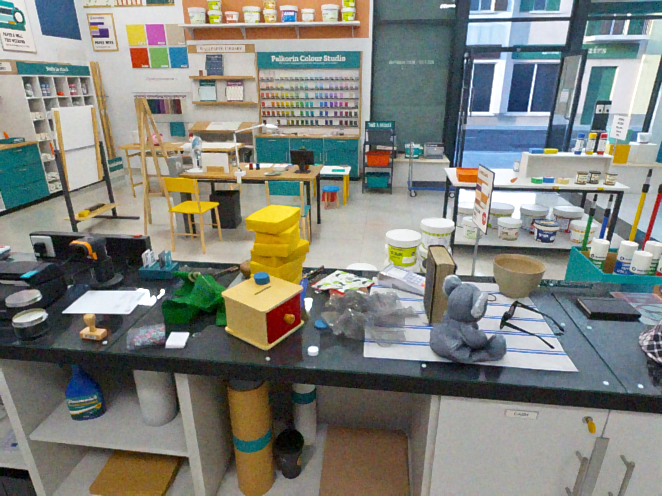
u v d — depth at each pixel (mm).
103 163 5323
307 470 1497
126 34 7615
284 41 7330
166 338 1183
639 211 2905
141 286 1484
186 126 8081
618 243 4716
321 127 7769
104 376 1610
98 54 7807
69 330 1221
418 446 1332
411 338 1163
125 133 8301
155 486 1443
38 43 6781
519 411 1035
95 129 5094
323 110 7653
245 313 1122
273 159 7695
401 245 2708
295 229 1351
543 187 3976
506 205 4687
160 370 1105
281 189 4082
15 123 6100
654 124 7088
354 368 1058
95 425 1380
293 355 1108
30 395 1343
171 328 1231
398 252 2747
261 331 1105
